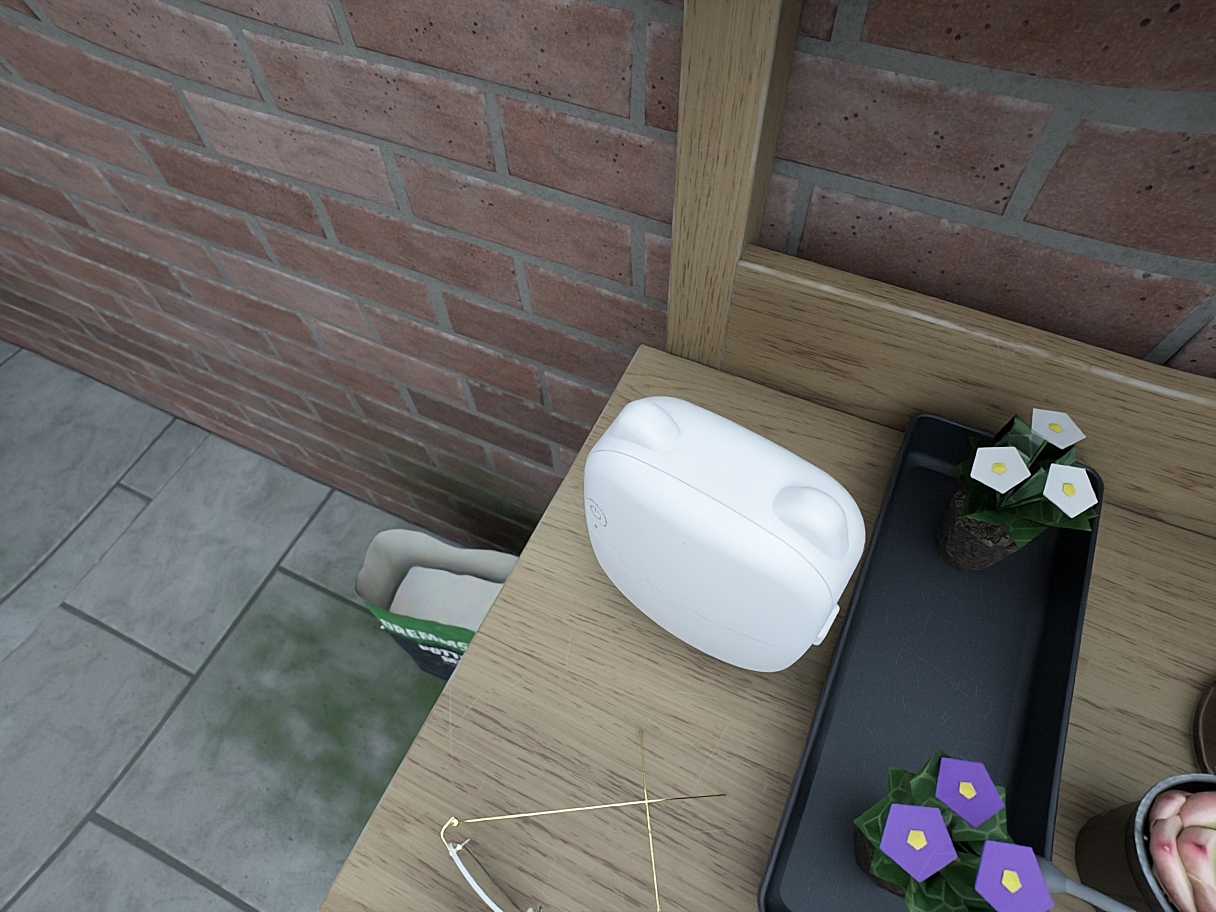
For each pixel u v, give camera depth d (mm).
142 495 1474
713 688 401
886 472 466
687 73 350
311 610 1337
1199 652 403
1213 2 313
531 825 369
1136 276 402
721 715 394
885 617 415
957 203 416
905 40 360
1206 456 394
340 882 359
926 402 453
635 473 299
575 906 351
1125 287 408
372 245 711
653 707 397
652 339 633
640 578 353
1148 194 369
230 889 1112
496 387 827
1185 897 290
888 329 419
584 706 398
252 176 706
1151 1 316
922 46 359
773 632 320
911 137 396
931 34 353
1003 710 387
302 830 1149
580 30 432
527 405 830
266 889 1109
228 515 1442
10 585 1380
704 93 354
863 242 461
